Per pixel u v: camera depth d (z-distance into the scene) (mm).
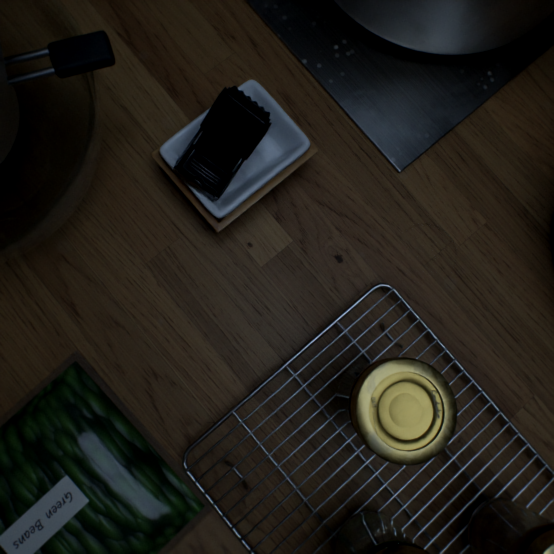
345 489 414
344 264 446
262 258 441
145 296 428
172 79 463
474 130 477
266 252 442
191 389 418
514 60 488
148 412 412
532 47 492
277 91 469
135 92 458
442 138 473
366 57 477
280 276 440
